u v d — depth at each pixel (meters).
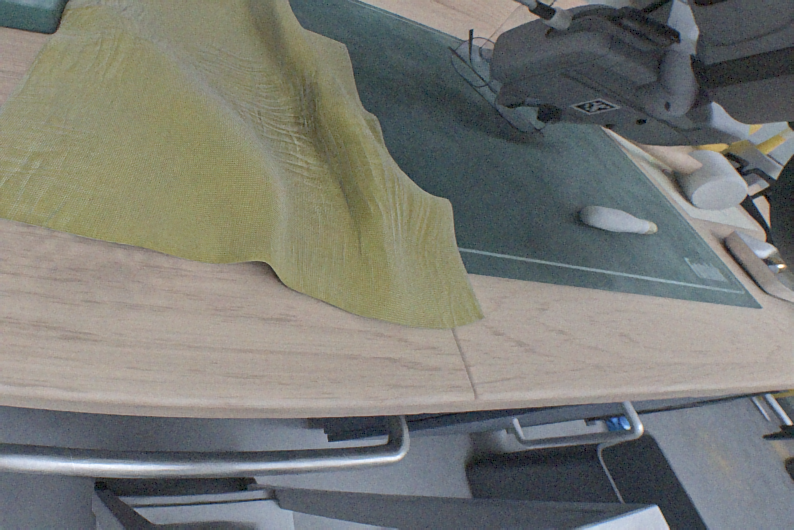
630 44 0.192
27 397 0.120
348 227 0.184
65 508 0.765
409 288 0.173
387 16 0.418
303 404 0.136
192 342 0.140
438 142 0.269
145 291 0.148
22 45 0.221
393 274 0.166
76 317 0.136
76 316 0.136
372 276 0.167
